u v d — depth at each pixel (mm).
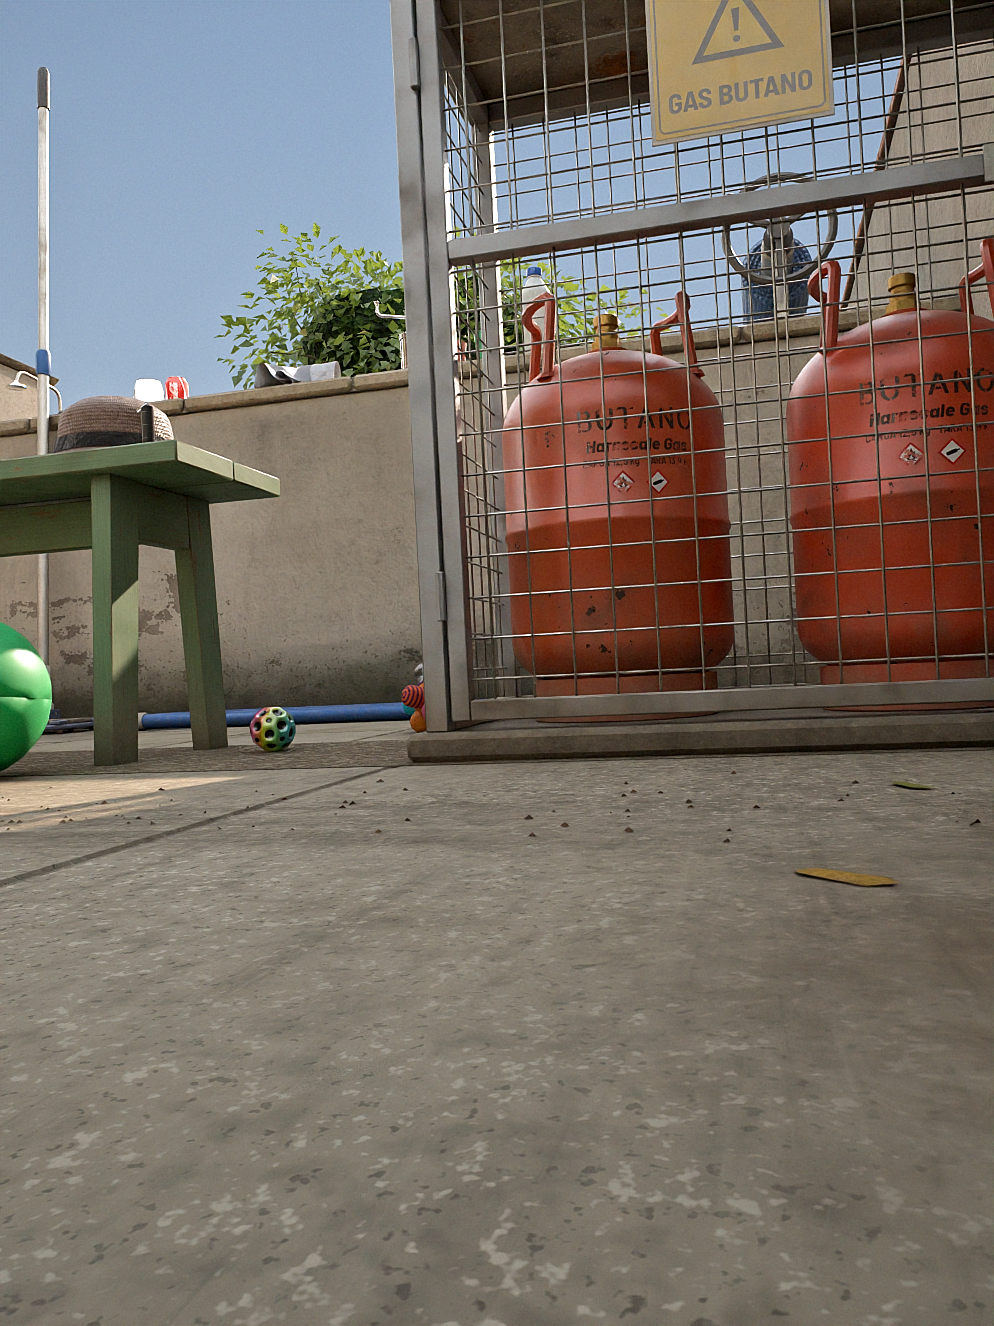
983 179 1082
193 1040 304
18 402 6603
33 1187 218
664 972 347
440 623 1225
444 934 412
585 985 337
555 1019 306
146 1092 266
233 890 522
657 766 1038
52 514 1614
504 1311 168
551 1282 175
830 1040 278
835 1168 209
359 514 2651
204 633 1673
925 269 2793
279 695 2711
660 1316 165
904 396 1146
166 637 2795
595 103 1548
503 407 1589
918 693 1094
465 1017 312
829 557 1213
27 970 390
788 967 346
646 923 414
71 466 1434
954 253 2406
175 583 2787
